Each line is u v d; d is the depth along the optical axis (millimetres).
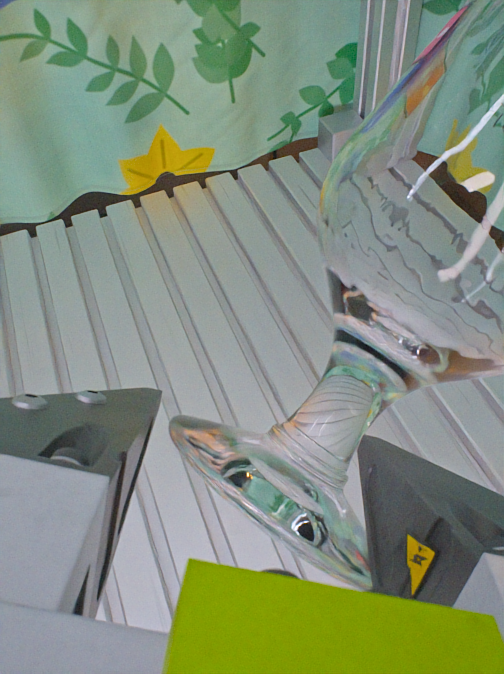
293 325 460
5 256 533
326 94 596
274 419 406
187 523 361
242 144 584
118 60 487
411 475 112
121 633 53
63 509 66
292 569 352
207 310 475
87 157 558
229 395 421
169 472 385
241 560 345
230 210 556
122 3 461
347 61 575
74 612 75
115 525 95
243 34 509
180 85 526
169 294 490
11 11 445
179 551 350
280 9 514
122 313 479
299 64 565
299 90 585
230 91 537
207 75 522
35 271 520
